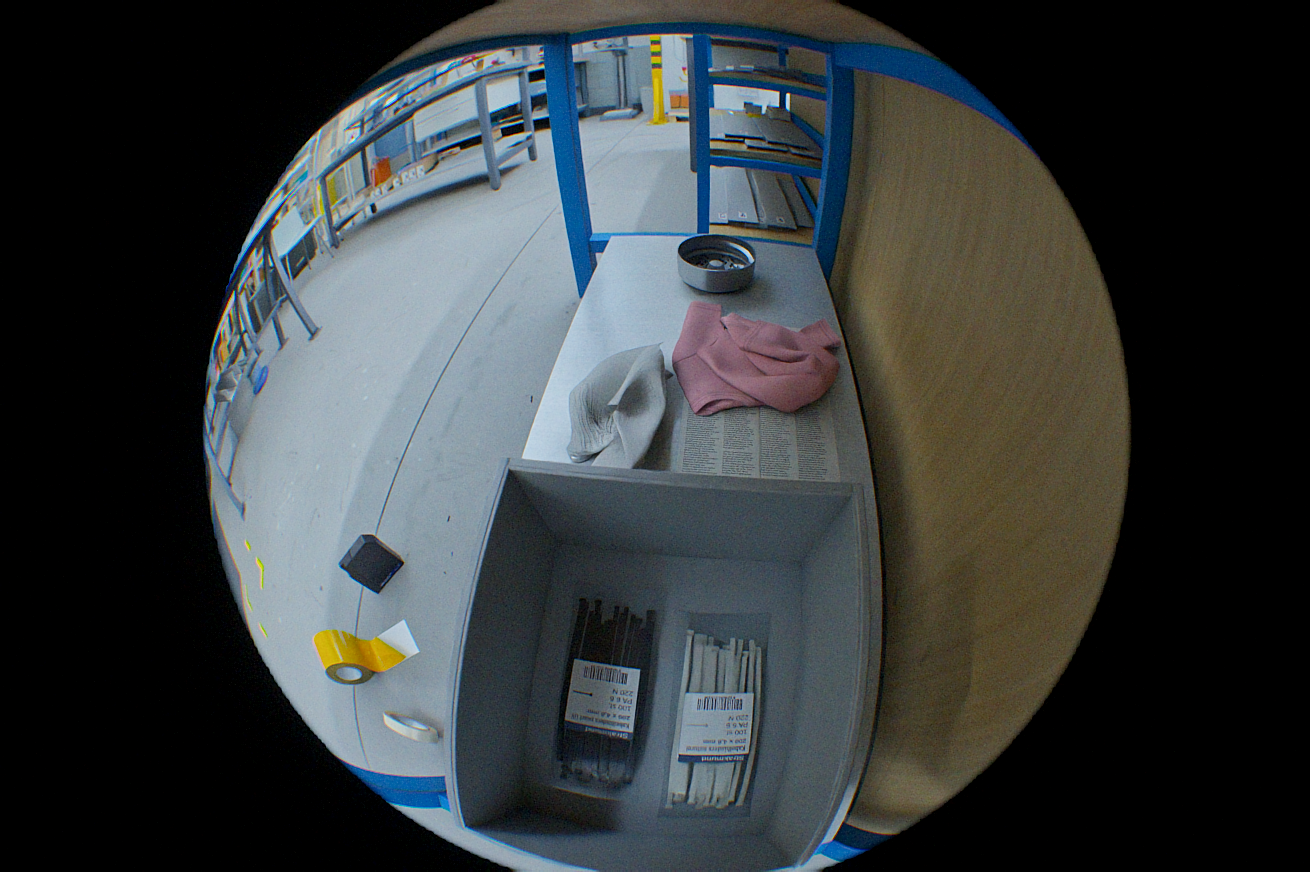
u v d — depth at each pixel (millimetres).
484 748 227
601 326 685
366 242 1757
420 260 1367
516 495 346
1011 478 286
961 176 295
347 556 517
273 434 863
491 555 297
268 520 658
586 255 936
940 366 465
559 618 409
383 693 465
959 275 382
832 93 493
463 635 246
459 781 163
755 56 1065
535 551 392
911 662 411
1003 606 247
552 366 924
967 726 196
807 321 681
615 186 1602
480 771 203
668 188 1553
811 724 268
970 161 253
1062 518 179
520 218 1466
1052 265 167
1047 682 79
